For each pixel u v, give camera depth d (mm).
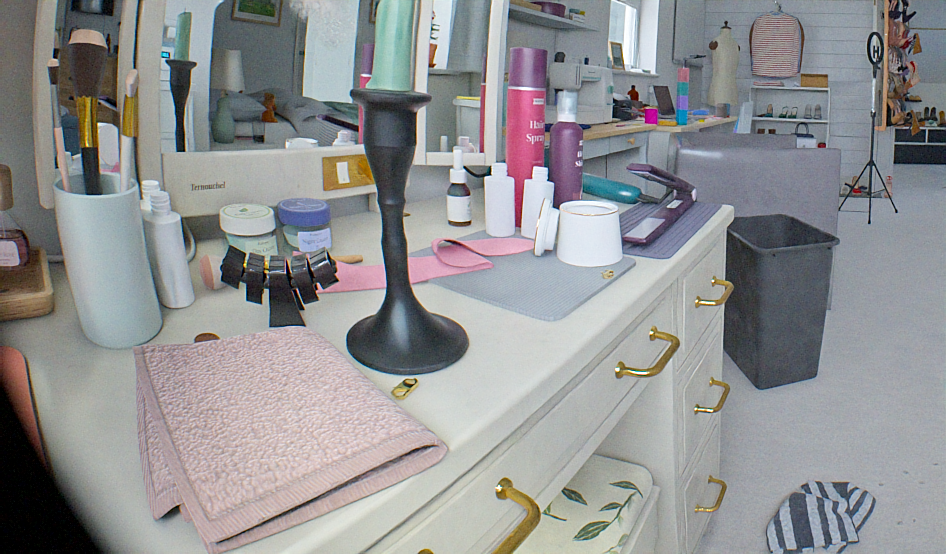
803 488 904
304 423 129
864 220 3683
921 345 1663
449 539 157
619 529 380
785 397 1350
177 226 185
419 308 272
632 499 433
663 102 3402
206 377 114
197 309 180
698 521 625
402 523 134
